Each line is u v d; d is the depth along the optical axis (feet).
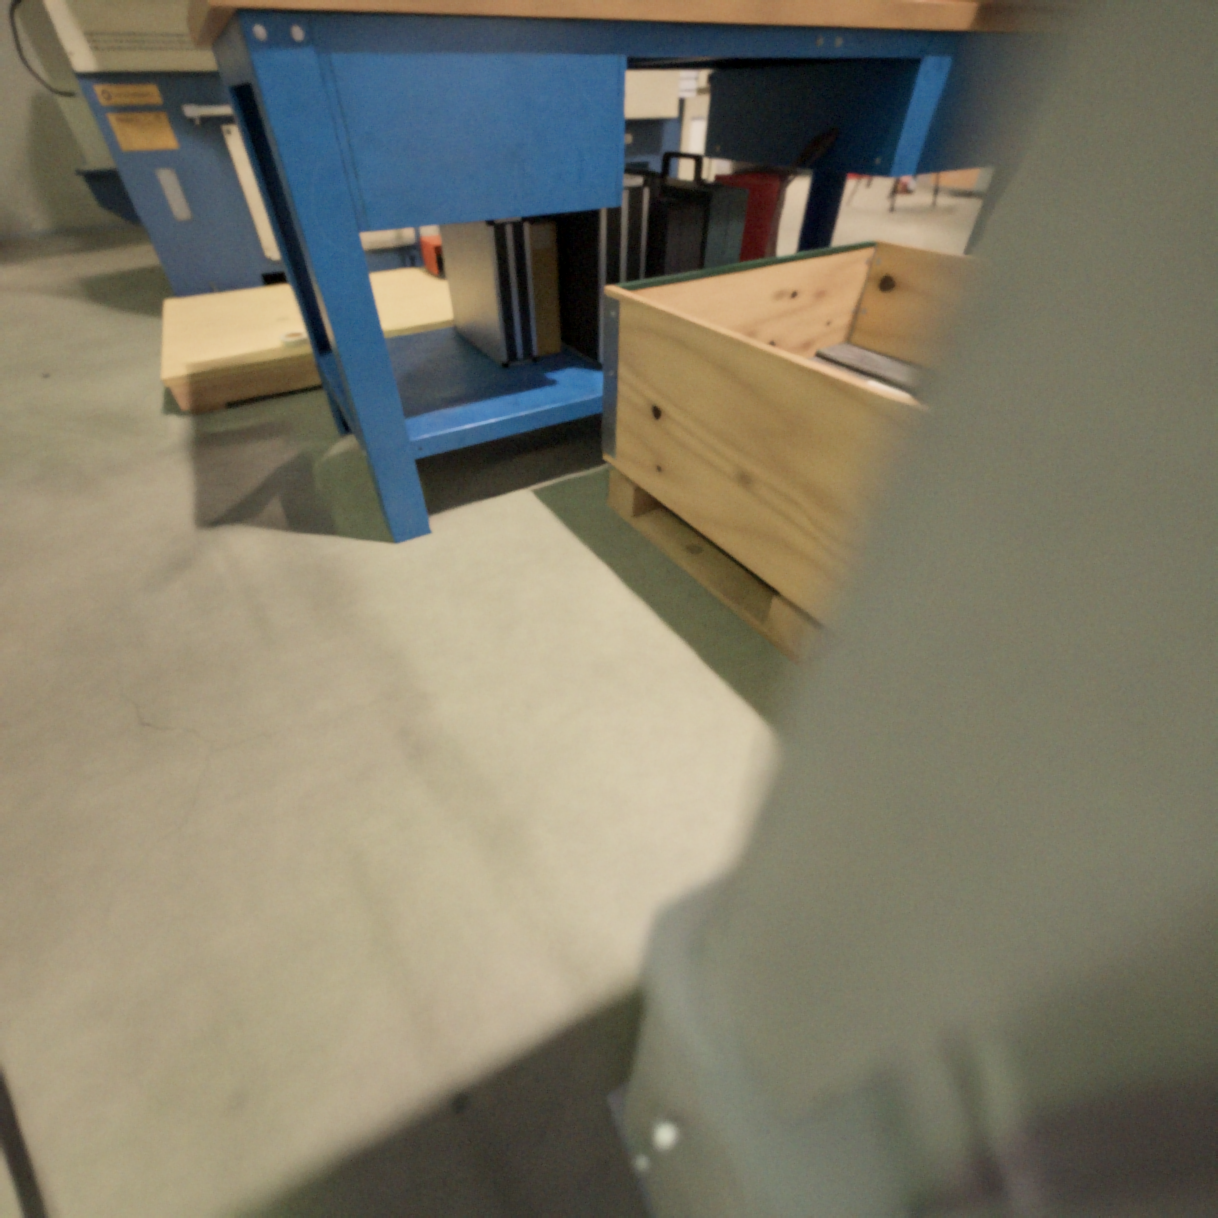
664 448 3.538
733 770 2.728
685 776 2.708
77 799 2.671
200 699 3.106
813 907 0.417
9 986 2.108
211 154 7.369
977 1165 0.596
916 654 0.263
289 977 2.114
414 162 2.903
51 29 7.288
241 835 2.527
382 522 4.375
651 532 4.104
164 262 7.755
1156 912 0.202
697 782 2.684
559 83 3.007
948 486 0.224
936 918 0.303
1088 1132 0.492
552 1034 1.973
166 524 4.403
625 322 3.421
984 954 0.281
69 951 2.192
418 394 4.380
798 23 3.368
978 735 0.246
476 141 2.979
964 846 0.271
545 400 4.254
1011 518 0.205
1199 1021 0.412
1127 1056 0.466
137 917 2.279
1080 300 0.169
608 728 2.921
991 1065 0.612
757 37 3.346
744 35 3.306
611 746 2.840
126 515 4.509
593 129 3.211
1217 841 0.179
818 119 4.733
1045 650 0.209
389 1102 1.847
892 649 0.275
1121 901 0.212
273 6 2.337
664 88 9.085
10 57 12.465
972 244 0.194
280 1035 1.984
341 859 2.440
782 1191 0.585
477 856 2.440
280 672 3.244
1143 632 0.179
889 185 18.929
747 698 3.050
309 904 2.305
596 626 3.481
